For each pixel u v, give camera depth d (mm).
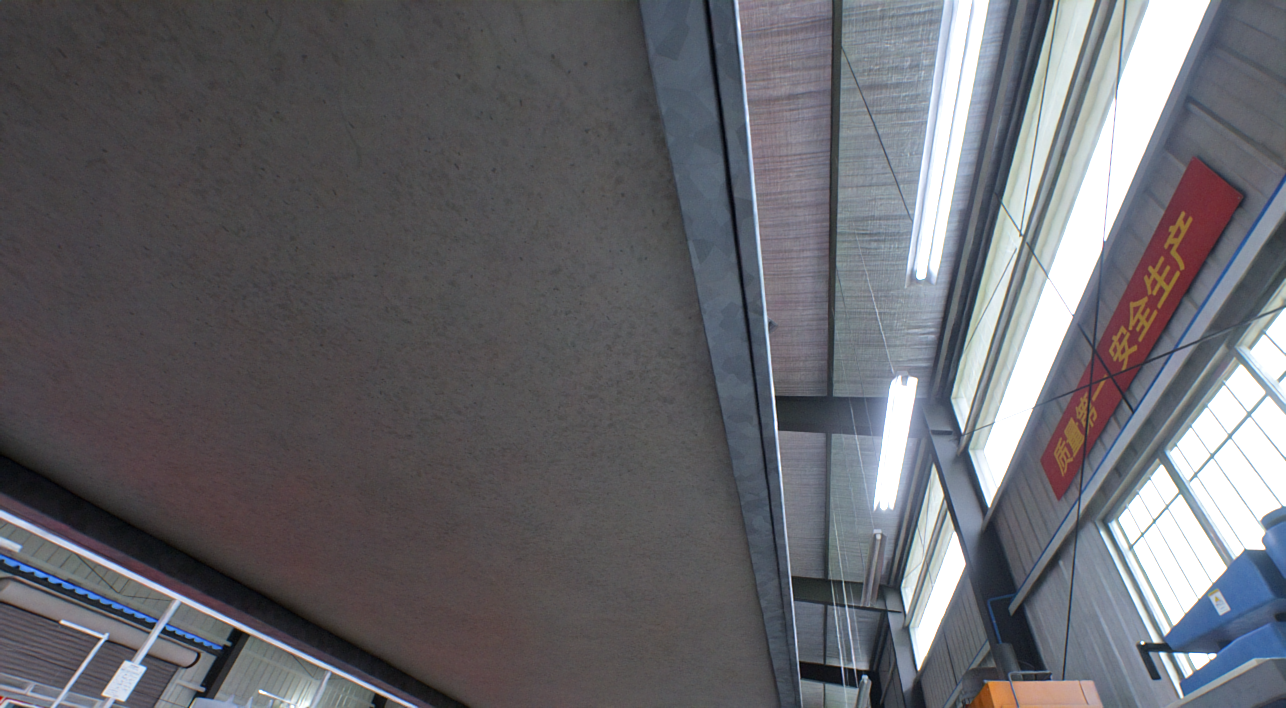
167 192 326
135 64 275
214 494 587
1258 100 2264
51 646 9525
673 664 971
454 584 742
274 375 443
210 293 382
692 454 503
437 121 290
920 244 2241
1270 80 2189
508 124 290
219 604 743
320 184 319
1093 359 3264
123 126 298
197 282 375
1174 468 2964
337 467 539
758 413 413
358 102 284
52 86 284
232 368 438
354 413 476
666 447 496
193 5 255
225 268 366
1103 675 3767
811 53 4307
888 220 5232
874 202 5134
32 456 544
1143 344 3063
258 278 371
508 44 262
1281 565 1742
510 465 526
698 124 257
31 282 380
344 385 449
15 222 345
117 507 615
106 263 366
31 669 9249
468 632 884
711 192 282
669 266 352
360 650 963
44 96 288
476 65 269
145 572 671
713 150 266
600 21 254
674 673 1011
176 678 11337
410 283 370
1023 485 4812
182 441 516
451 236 342
